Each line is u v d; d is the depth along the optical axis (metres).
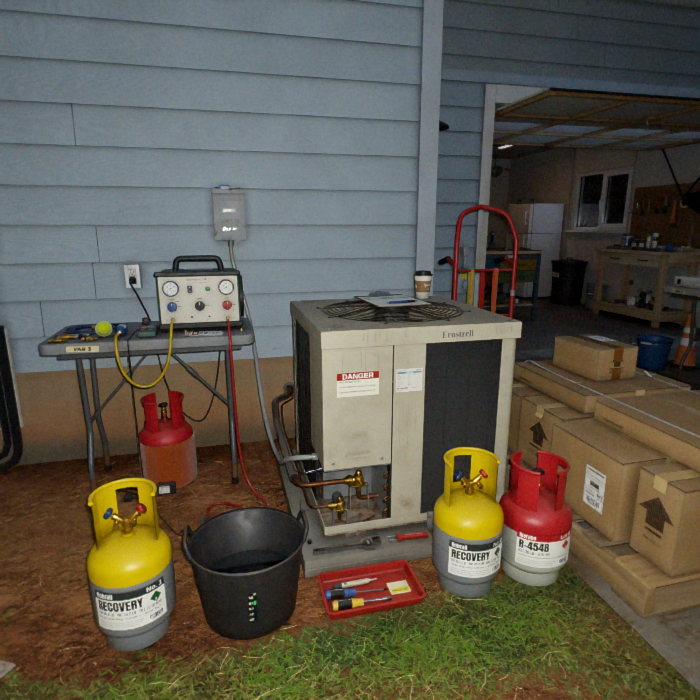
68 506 2.248
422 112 2.682
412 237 2.857
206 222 2.566
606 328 6.117
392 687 1.364
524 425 2.360
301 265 2.743
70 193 2.396
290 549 1.719
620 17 4.075
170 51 2.358
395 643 1.508
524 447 2.371
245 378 2.828
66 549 1.951
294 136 2.578
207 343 2.175
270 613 1.507
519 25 3.895
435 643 1.502
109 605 1.410
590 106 3.837
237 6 2.384
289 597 1.555
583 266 7.744
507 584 1.754
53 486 2.422
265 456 2.730
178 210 2.524
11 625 1.577
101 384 2.647
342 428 1.777
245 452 2.783
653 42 4.196
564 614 1.616
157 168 2.459
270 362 2.842
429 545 1.875
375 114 2.647
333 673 1.406
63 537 2.025
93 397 2.652
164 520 2.126
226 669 1.420
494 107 3.972
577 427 2.006
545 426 2.203
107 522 1.518
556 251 8.461
